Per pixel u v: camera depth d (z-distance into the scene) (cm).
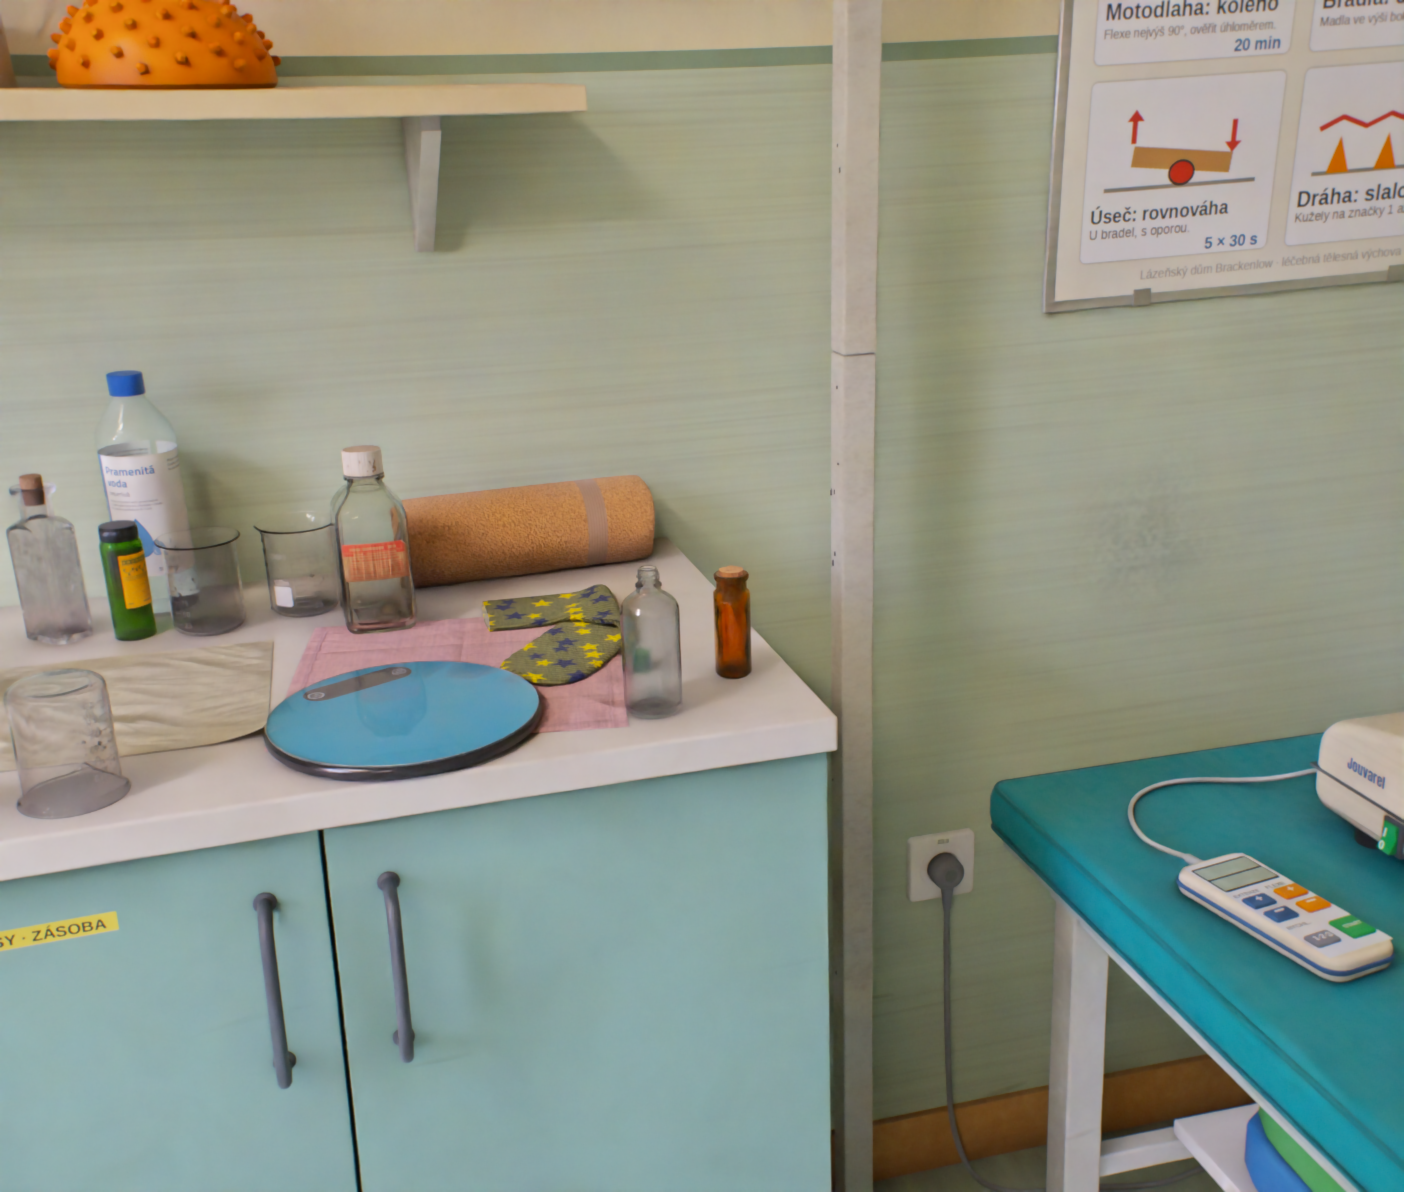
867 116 141.0
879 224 154.7
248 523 146.7
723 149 148.0
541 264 146.6
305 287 141.4
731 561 161.9
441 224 142.9
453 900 111.7
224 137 135.8
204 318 139.9
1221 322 169.1
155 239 136.8
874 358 148.6
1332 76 162.6
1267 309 170.1
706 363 154.2
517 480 152.6
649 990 118.9
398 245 142.5
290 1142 114.2
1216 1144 162.2
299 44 135.2
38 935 103.9
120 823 101.1
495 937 113.7
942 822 180.0
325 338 143.3
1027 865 154.2
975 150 155.1
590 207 146.2
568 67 141.7
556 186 144.7
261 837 104.0
